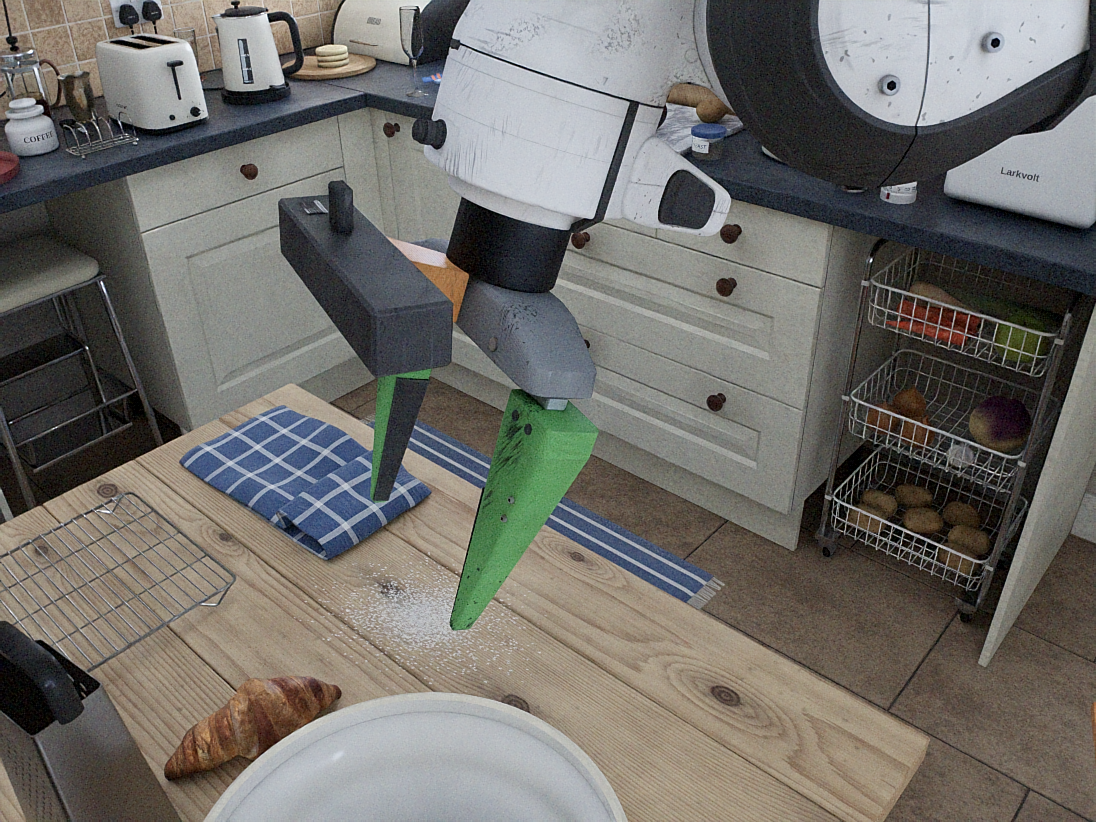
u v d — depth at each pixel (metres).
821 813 0.754
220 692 0.874
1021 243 1.543
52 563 0.998
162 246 2.215
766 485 2.145
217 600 0.977
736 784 0.780
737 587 2.169
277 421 1.243
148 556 1.038
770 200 1.788
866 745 0.808
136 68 2.104
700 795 0.772
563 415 0.364
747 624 2.070
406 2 2.722
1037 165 1.564
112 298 2.461
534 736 0.680
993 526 2.325
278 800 0.658
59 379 2.730
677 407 2.237
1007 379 2.260
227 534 1.068
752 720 0.835
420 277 0.341
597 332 2.308
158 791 0.703
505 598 0.972
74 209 2.383
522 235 0.373
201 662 0.905
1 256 2.254
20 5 2.292
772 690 0.863
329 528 1.027
